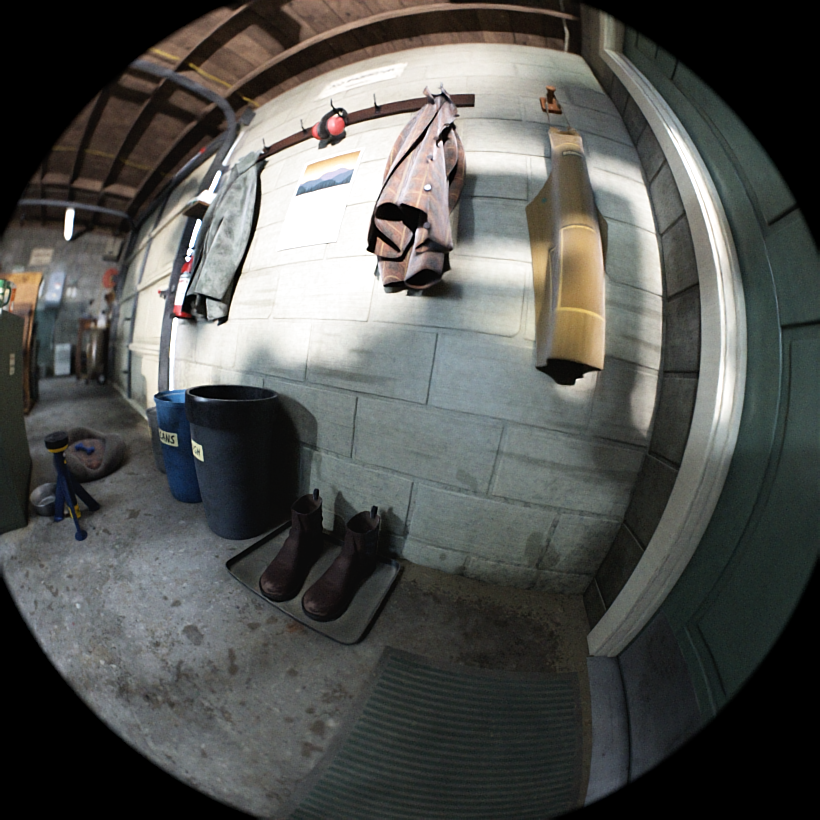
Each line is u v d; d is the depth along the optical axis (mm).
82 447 567
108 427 996
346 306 723
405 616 523
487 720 225
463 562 686
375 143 633
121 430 1040
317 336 766
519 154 503
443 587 642
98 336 1678
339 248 714
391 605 556
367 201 670
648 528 394
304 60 529
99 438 743
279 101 772
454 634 473
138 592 293
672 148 164
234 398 799
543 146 467
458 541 684
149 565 393
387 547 763
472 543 671
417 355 672
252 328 864
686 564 251
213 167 845
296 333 792
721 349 227
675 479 349
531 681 307
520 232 546
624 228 441
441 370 655
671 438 394
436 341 654
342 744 162
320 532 693
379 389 715
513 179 523
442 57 456
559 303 422
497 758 126
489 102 477
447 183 521
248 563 574
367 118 612
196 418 544
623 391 507
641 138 274
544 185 474
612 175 412
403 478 722
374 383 718
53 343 1318
